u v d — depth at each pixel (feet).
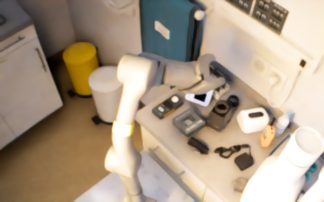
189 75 2.358
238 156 3.608
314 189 2.125
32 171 6.100
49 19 6.449
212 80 2.513
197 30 3.845
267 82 3.846
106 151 6.670
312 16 2.626
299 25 2.794
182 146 3.641
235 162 3.630
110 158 2.195
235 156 3.703
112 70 6.164
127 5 4.337
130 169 2.192
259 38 3.216
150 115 3.779
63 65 7.686
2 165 6.010
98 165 6.472
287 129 4.054
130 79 1.867
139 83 1.875
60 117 6.879
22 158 6.192
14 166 6.063
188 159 3.570
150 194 3.770
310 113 3.666
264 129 3.983
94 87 5.946
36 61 5.191
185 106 3.941
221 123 3.696
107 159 2.196
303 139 1.883
